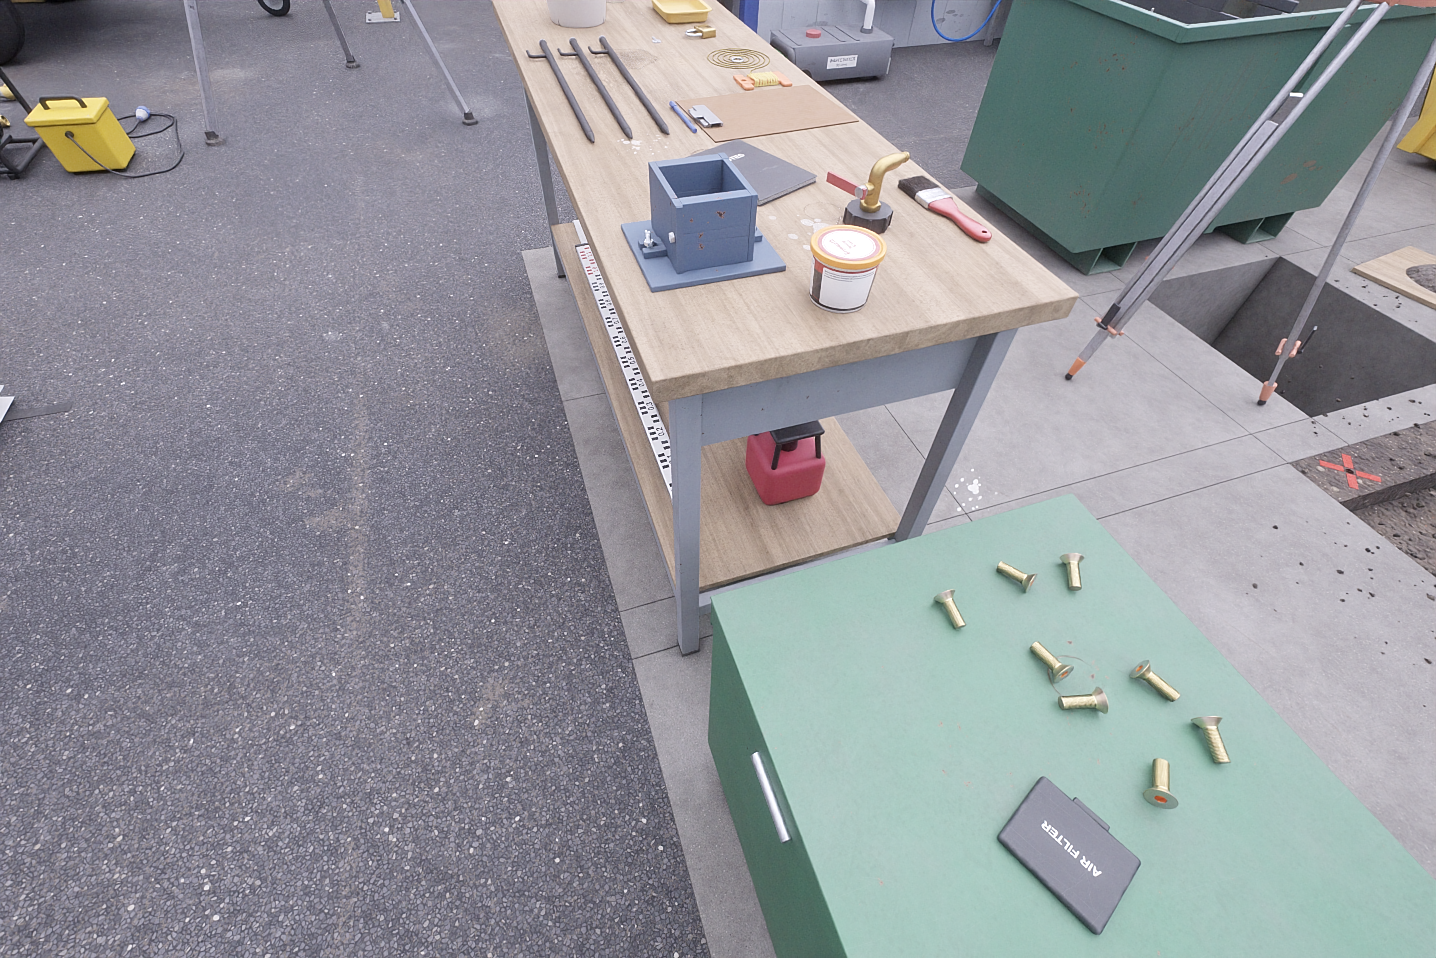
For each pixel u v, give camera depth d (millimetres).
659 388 792
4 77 2908
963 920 636
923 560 916
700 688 1427
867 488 1546
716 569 1380
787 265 964
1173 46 1996
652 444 1585
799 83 1488
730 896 1173
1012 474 1886
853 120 1341
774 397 984
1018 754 742
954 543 938
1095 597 885
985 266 977
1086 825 685
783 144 1258
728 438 1019
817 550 1421
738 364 807
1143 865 673
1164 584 1649
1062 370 2216
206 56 3971
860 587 883
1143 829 695
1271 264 2792
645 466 1572
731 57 1596
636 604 1562
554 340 2245
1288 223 2963
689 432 928
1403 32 2251
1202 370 2236
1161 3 2405
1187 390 2163
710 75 1506
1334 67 1525
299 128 3340
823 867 661
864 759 732
